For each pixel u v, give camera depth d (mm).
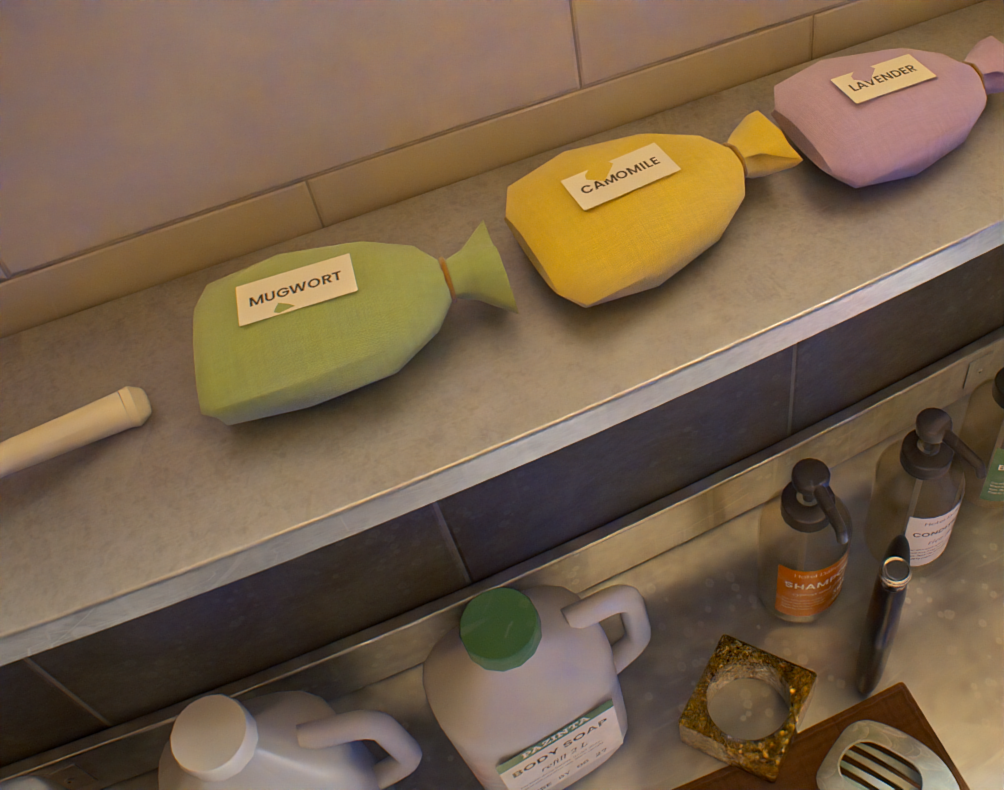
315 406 385
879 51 524
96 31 373
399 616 696
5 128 374
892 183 479
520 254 453
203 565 327
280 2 406
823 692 695
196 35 395
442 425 375
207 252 454
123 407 369
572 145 519
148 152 412
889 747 635
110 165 407
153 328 423
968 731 659
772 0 538
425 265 405
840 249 443
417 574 683
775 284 428
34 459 347
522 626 545
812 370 777
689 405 721
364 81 446
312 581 631
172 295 440
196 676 633
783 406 788
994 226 451
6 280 409
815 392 800
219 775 477
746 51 550
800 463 666
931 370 861
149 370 402
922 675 699
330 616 664
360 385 373
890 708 679
